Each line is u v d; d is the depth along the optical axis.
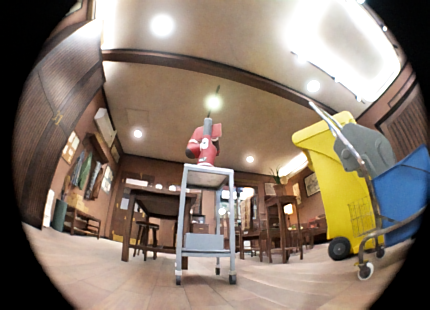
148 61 2.073
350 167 0.585
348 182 1.055
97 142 2.553
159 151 4.558
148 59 2.042
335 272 0.580
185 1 1.401
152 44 1.932
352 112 2.988
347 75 2.190
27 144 0.545
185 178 1.004
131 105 2.992
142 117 3.320
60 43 0.570
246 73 2.420
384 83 2.016
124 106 2.993
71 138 1.802
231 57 2.222
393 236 0.281
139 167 4.605
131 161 4.606
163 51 2.067
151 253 2.306
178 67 2.229
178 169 5.000
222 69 2.292
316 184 4.369
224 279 0.881
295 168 5.465
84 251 0.860
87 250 0.954
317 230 3.172
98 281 0.397
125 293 0.387
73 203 1.705
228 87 2.740
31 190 0.601
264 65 2.318
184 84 2.662
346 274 0.473
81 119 2.021
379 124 0.702
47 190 0.853
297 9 1.401
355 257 0.724
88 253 0.854
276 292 0.525
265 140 4.107
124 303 0.298
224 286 0.705
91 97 1.497
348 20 1.257
